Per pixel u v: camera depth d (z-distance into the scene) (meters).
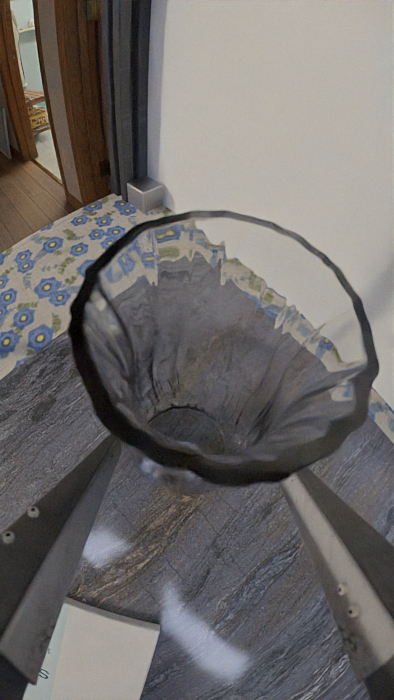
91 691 0.126
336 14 0.071
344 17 0.070
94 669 0.139
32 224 1.365
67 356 0.267
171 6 0.124
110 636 0.156
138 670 0.143
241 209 0.280
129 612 0.178
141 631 0.161
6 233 1.329
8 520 0.197
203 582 0.195
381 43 0.071
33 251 0.323
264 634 0.175
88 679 0.133
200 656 0.163
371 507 0.229
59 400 0.248
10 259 0.315
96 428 0.242
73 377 0.259
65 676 0.130
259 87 0.160
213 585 0.195
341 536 0.054
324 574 0.054
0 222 1.371
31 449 0.227
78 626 0.156
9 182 1.572
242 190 0.261
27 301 0.290
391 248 0.180
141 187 0.337
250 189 0.253
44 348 0.268
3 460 0.219
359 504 0.230
